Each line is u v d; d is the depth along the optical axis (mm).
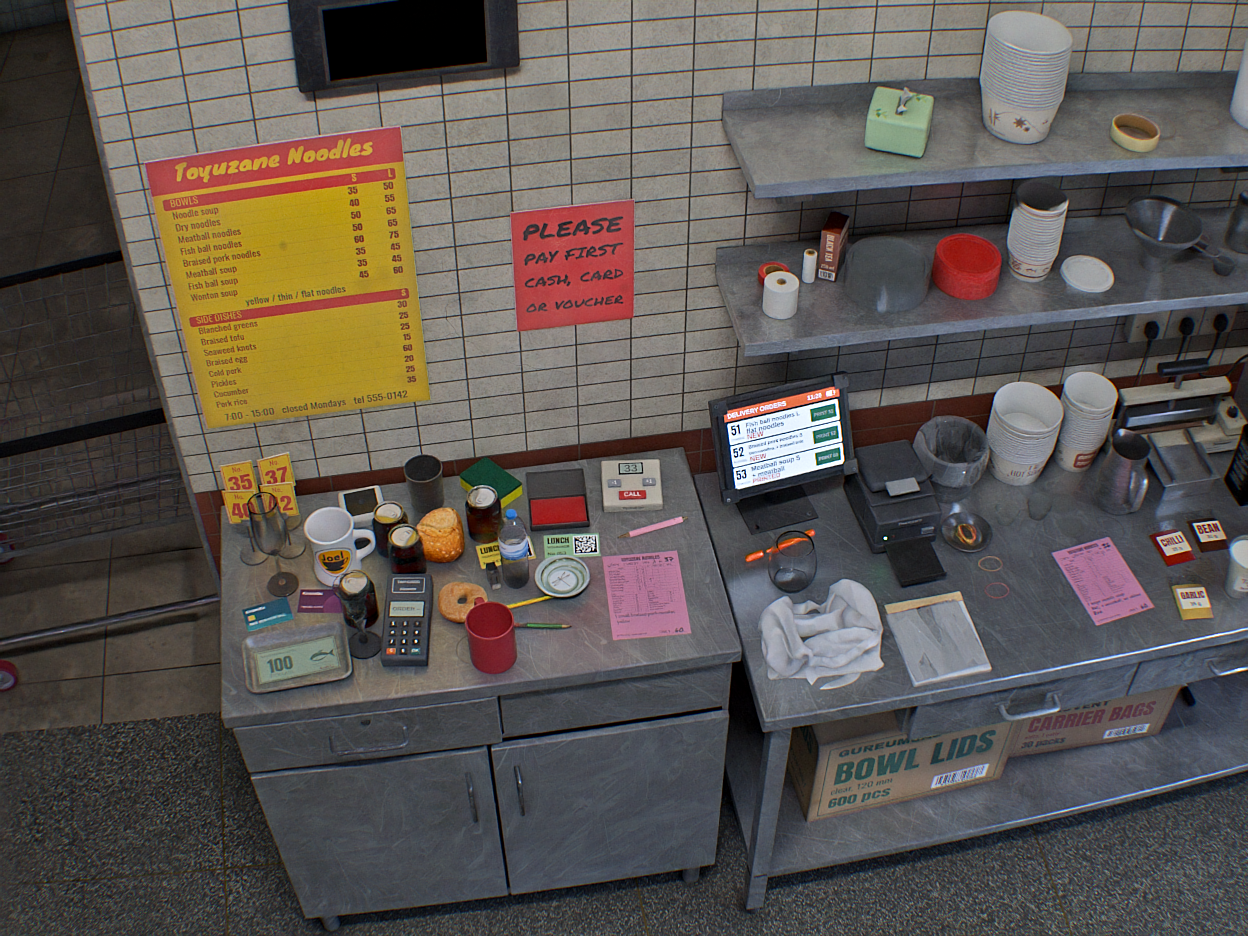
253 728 2462
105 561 3823
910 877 3183
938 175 2281
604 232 2516
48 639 3628
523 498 2791
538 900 3148
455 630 2569
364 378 2643
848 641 2593
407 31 2129
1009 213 2648
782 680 2595
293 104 2228
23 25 6011
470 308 2584
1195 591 2712
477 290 2559
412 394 2691
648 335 2703
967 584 2748
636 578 2655
